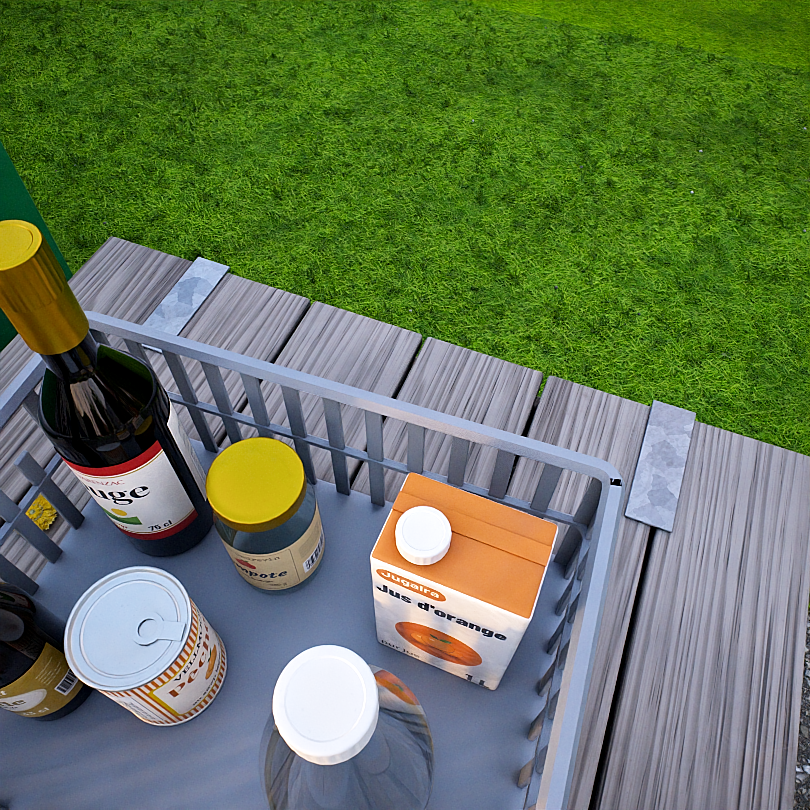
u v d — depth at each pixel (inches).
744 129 89.56
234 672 20.13
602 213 80.43
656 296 73.13
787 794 18.91
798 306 72.43
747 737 19.69
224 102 92.35
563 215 80.21
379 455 20.38
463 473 19.56
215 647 19.07
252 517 17.39
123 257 30.30
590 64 97.96
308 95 93.39
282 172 84.29
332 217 79.80
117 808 18.22
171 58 98.18
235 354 18.84
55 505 21.18
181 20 103.97
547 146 87.44
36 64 97.01
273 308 28.69
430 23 103.99
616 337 69.95
